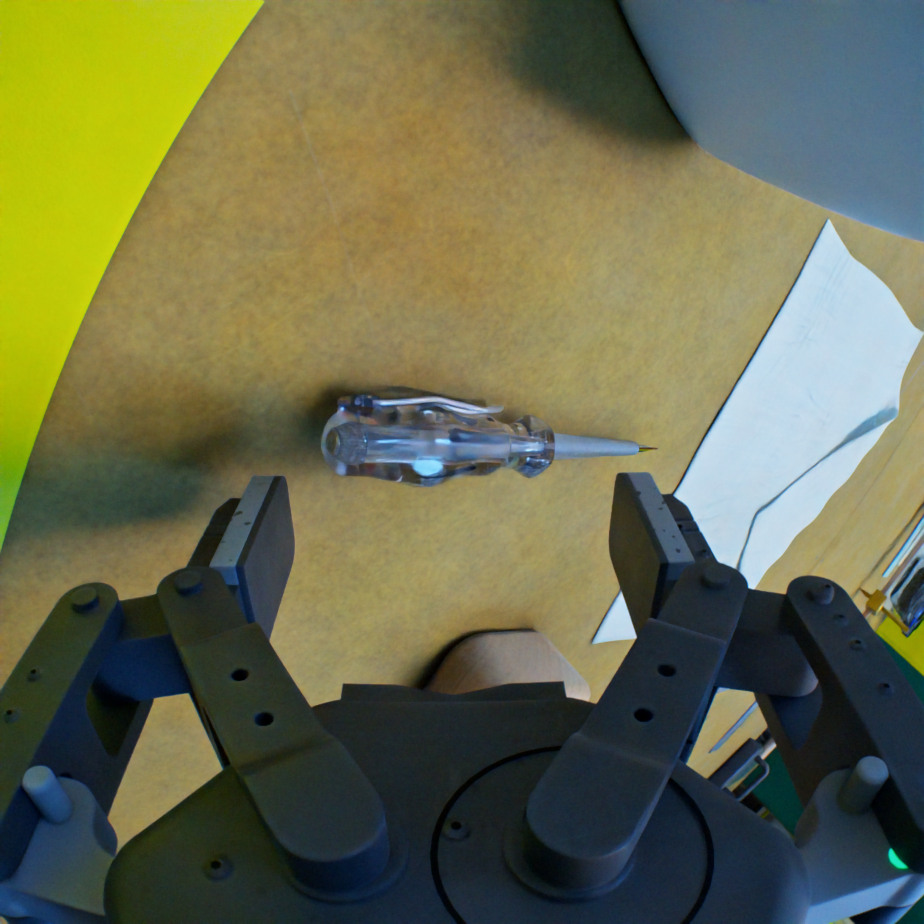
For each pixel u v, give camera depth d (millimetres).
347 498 192
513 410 210
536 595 285
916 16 79
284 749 73
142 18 92
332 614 217
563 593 298
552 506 252
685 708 79
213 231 128
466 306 177
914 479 683
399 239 154
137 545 159
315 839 60
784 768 2387
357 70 124
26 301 110
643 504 135
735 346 265
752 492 362
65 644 93
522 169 161
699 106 154
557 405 221
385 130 135
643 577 128
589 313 204
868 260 300
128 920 55
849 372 358
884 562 876
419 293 166
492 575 256
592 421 237
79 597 102
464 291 173
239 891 61
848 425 407
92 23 88
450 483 213
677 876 63
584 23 143
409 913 60
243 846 66
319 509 188
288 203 133
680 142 184
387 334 168
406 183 146
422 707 88
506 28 134
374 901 61
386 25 120
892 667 87
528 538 256
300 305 149
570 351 209
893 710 80
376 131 134
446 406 190
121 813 216
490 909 60
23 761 71
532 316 192
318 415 170
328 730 84
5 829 62
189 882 61
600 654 368
